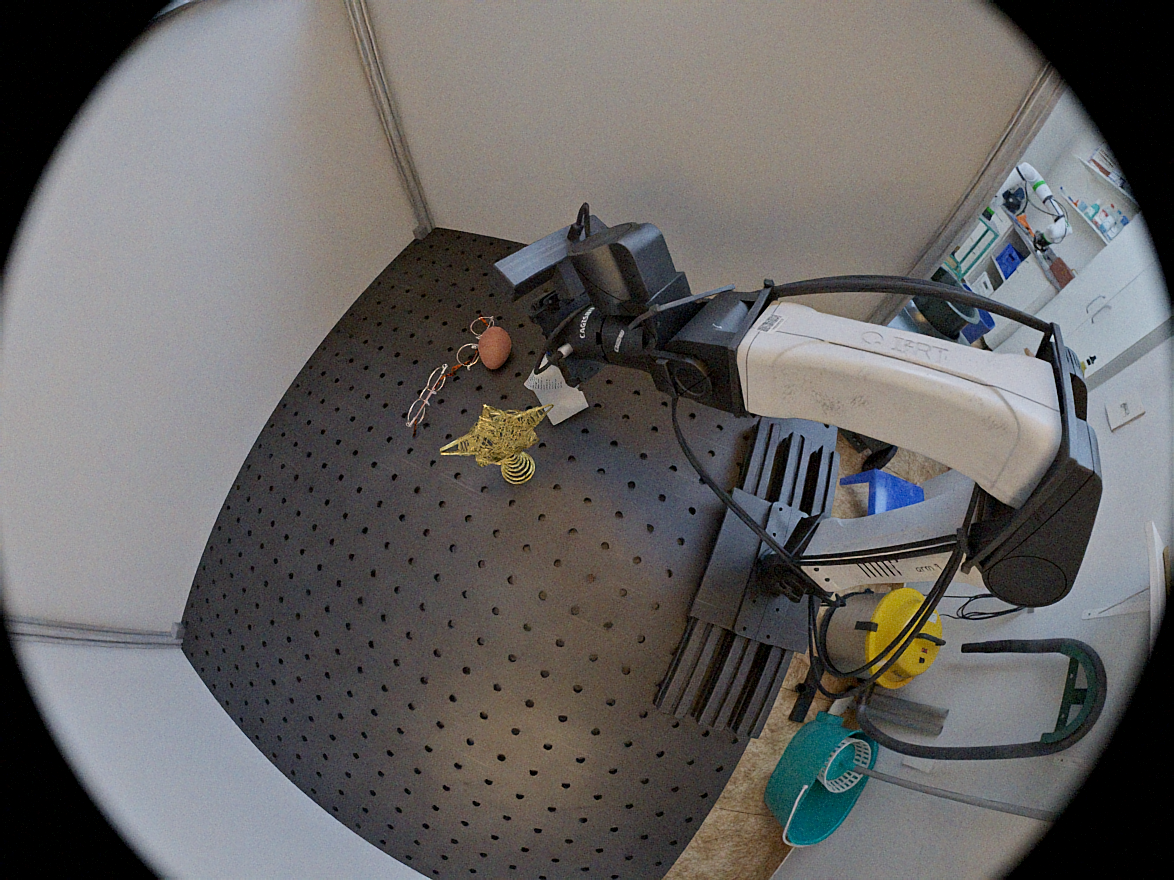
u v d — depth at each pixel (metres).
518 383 0.617
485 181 0.627
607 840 0.334
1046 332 0.078
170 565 0.397
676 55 0.294
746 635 0.410
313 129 0.379
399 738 0.394
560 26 0.292
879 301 0.478
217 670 0.393
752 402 0.208
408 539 0.515
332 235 0.564
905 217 0.330
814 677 0.248
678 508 0.534
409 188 0.672
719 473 0.554
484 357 0.591
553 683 0.439
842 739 0.703
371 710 0.410
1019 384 0.083
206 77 0.139
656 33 0.271
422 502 0.537
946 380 0.110
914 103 0.185
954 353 0.112
